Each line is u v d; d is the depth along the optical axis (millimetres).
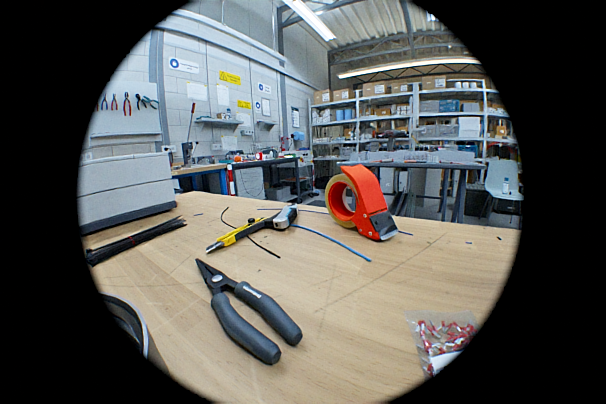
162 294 211
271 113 3713
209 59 2491
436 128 3395
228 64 2766
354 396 107
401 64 4325
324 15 3936
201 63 2402
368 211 327
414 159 1582
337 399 106
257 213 504
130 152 1851
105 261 274
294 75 4139
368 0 3317
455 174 3559
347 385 115
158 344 144
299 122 4553
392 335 152
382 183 4270
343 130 7125
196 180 2554
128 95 1709
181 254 306
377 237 317
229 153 2721
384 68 4628
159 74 1975
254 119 3353
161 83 2015
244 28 2909
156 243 346
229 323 156
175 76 2144
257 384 119
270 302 179
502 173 2153
